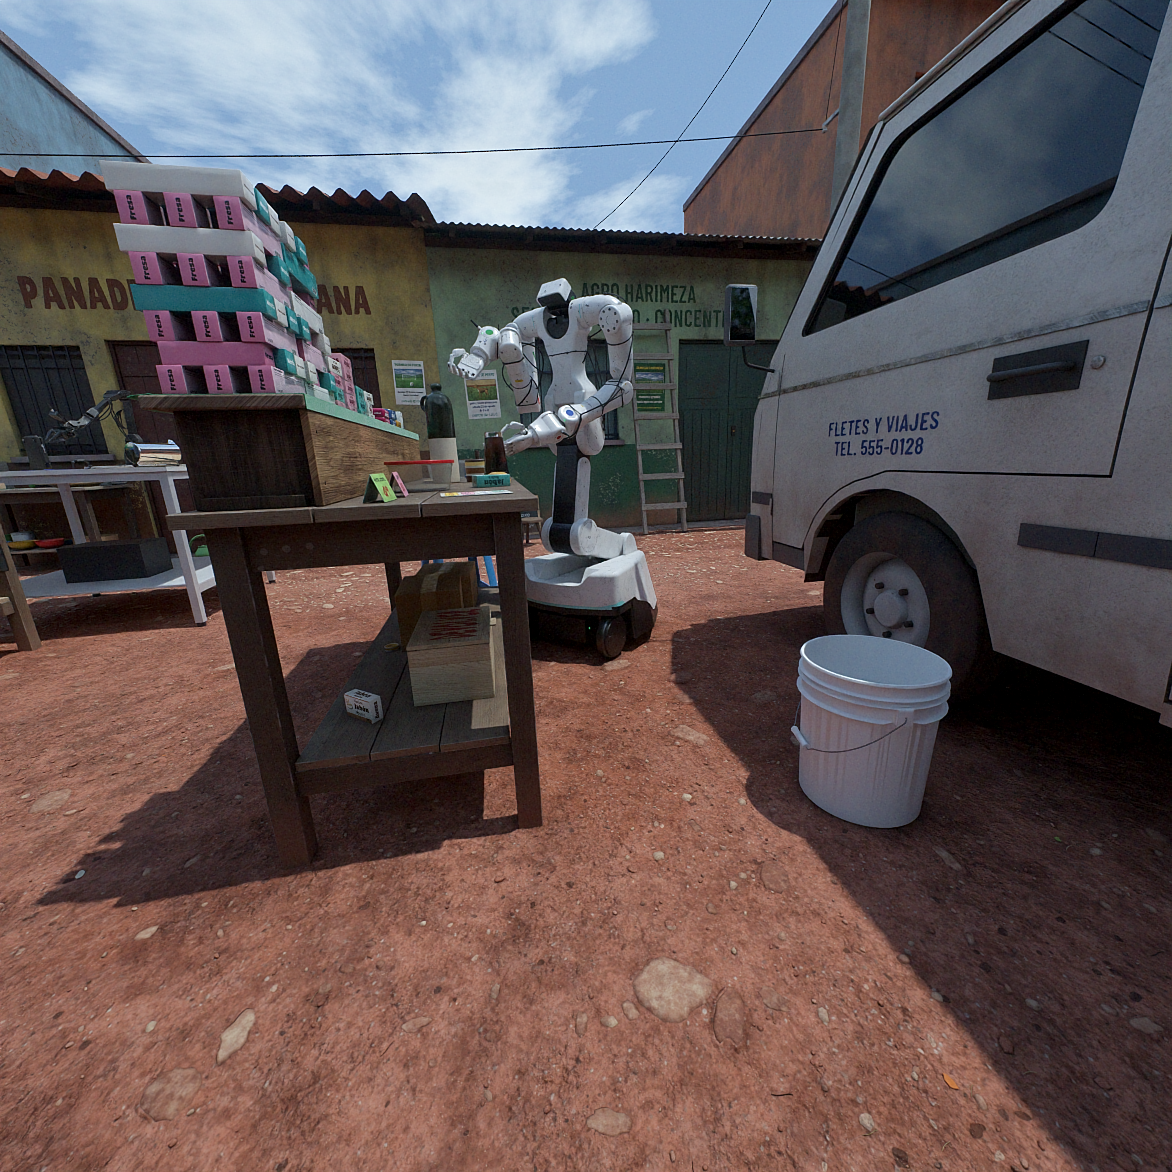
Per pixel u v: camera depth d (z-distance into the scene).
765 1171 0.602
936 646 1.418
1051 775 1.289
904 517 1.517
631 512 5.924
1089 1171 0.596
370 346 4.992
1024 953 0.848
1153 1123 0.637
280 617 2.880
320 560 0.948
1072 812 1.159
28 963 0.892
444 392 5.219
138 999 0.823
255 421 0.874
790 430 1.962
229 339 0.842
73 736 1.654
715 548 4.475
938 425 1.320
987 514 1.211
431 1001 0.801
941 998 0.779
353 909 0.970
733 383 5.857
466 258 4.968
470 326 5.119
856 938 0.881
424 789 1.320
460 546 0.992
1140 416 0.916
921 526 1.456
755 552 2.304
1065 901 0.940
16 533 4.546
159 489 5.002
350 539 0.950
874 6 5.222
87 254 4.411
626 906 0.954
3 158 5.348
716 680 1.887
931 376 1.333
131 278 4.507
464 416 5.312
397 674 1.451
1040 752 1.387
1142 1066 0.693
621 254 5.228
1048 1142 0.621
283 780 1.021
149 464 2.816
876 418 1.524
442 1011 0.786
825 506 1.796
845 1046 0.724
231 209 0.779
